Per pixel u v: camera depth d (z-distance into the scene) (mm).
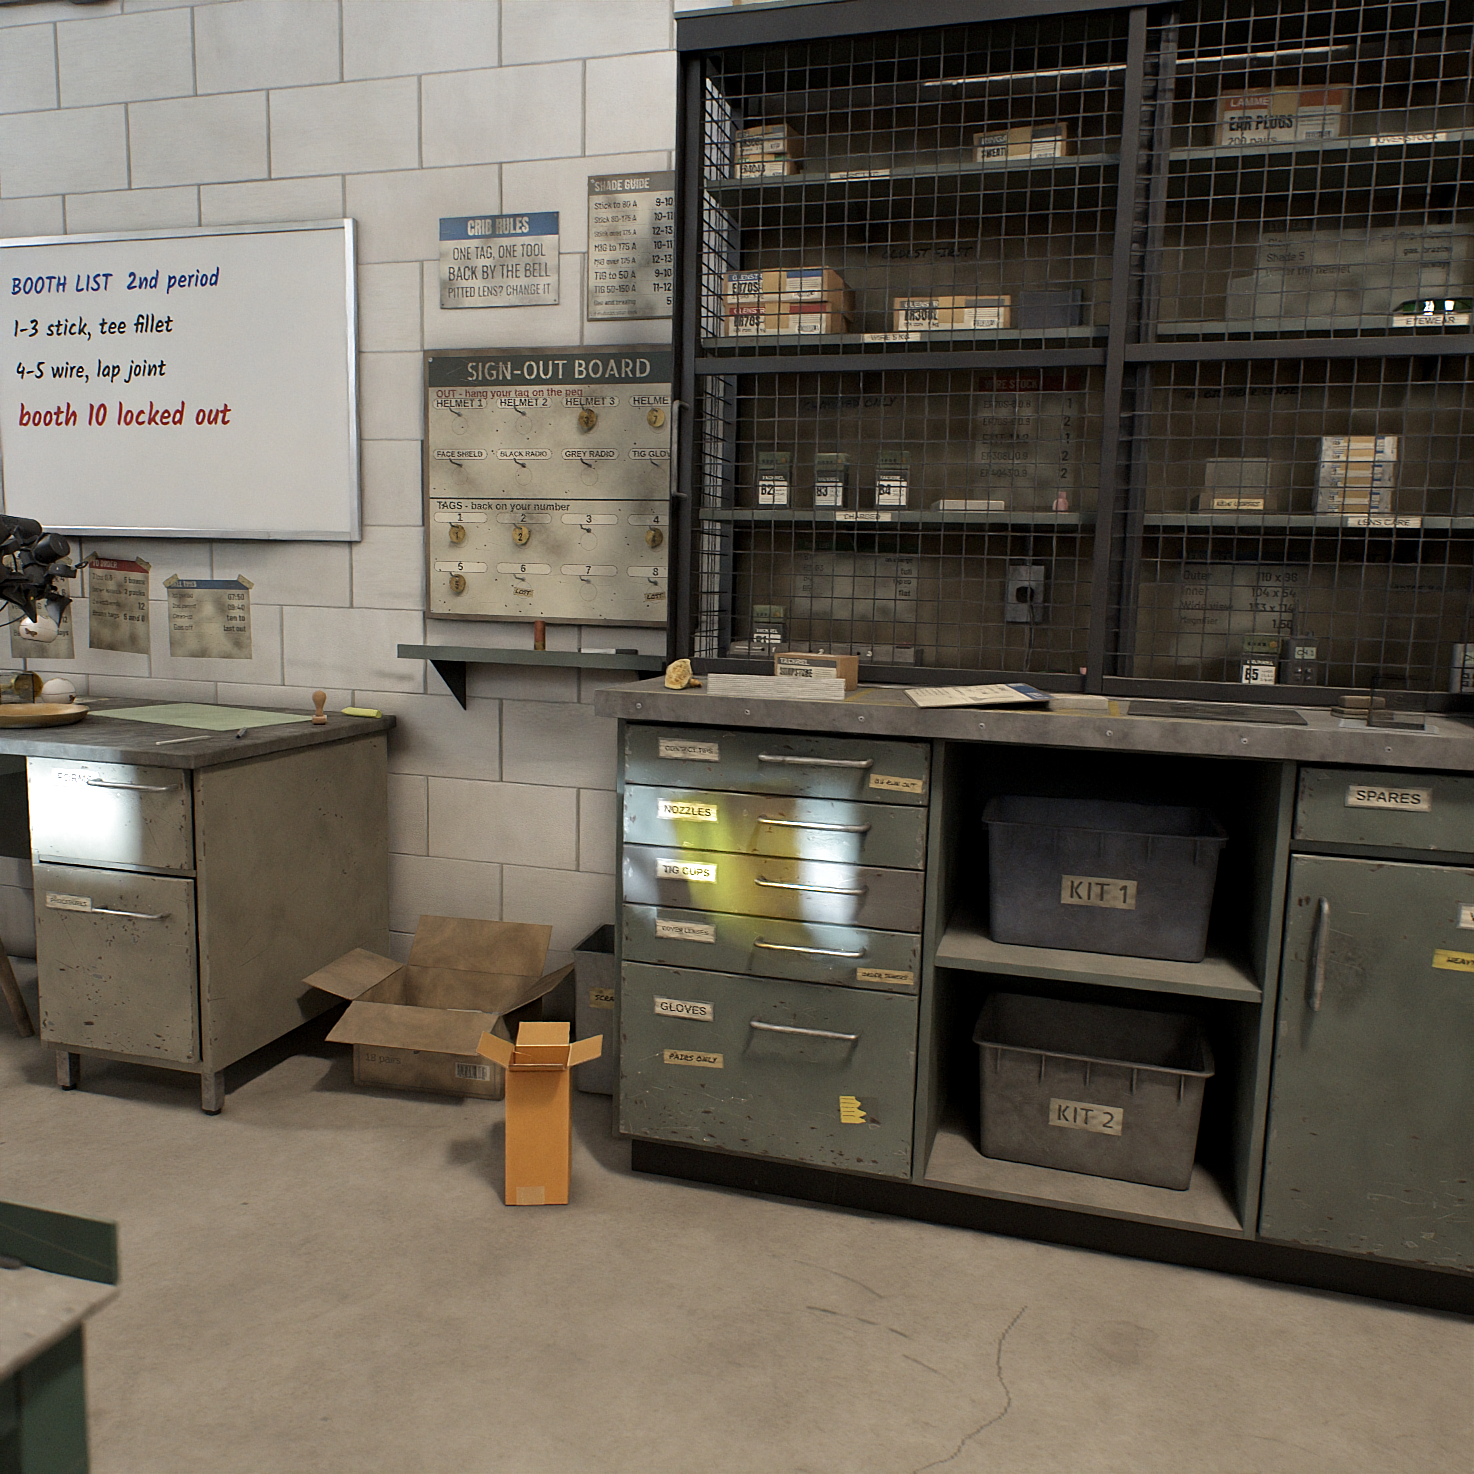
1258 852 2025
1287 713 1941
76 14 2998
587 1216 2121
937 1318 1855
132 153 3001
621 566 2740
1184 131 2334
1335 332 2072
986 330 2161
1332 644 2369
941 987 2170
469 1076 2576
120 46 2973
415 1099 2568
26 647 3274
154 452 3075
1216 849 1981
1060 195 2290
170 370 3032
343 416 2913
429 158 2785
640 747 2103
